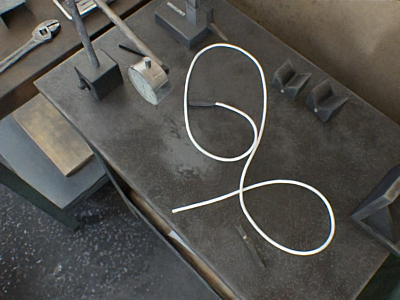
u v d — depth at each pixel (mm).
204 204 554
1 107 705
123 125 615
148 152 594
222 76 658
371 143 601
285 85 629
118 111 627
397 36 620
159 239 1424
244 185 570
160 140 603
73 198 1275
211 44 689
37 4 786
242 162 586
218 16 718
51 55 728
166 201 559
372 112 626
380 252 527
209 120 619
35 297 1336
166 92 442
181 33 663
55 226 1446
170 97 639
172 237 1212
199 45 688
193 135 607
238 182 572
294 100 636
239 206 556
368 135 607
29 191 1025
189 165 584
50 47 736
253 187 565
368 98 764
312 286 507
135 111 627
